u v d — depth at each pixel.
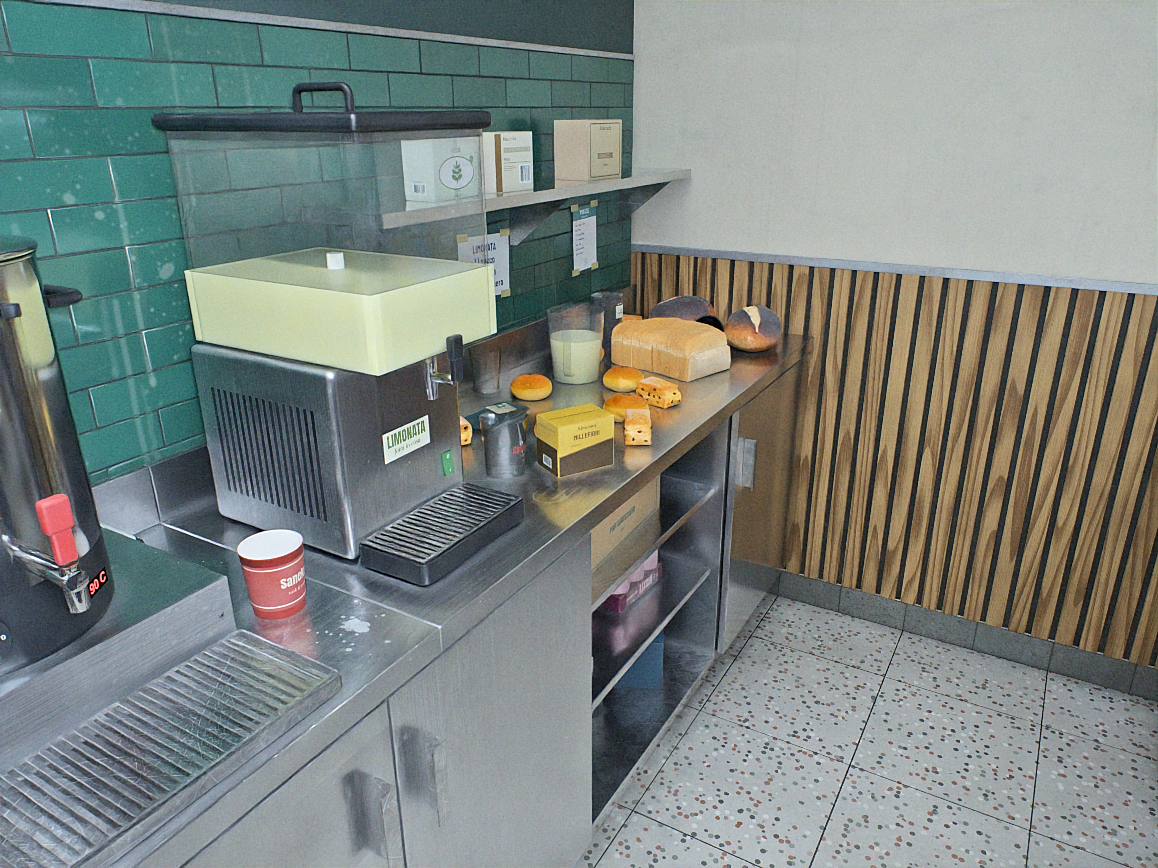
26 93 1.100
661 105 2.470
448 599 1.135
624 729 1.962
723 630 2.201
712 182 2.464
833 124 2.243
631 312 2.681
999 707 2.260
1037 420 2.209
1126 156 1.940
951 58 2.057
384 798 0.984
